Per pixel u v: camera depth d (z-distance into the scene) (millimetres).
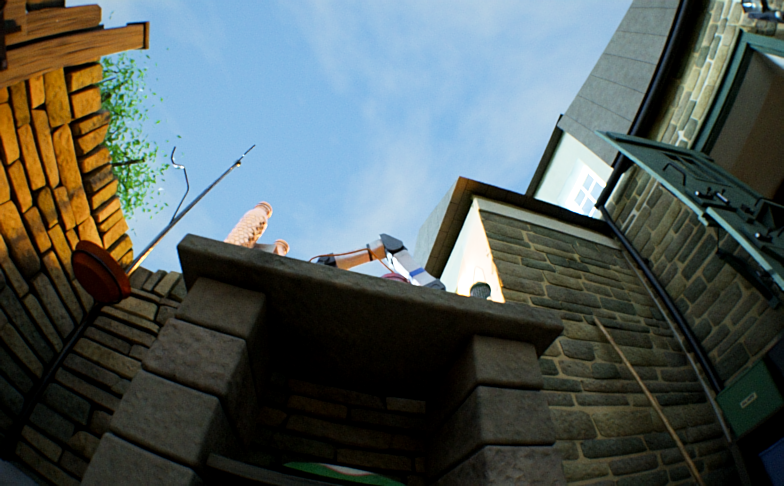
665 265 1865
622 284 1977
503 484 482
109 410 717
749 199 995
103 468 327
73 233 797
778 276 510
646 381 1286
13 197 525
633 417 1095
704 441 999
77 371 748
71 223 766
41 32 394
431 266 2955
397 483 553
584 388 1197
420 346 825
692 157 1401
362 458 843
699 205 885
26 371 603
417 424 968
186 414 458
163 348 543
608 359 1363
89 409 681
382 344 830
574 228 2443
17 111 453
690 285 1600
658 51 1819
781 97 1286
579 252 2156
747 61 1090
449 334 789
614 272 2082
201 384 515
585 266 2016
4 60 312
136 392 452
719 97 1348
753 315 1082
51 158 627
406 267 1062
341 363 900
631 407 1146
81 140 750
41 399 617
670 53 1705
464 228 2514
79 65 652
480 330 774
